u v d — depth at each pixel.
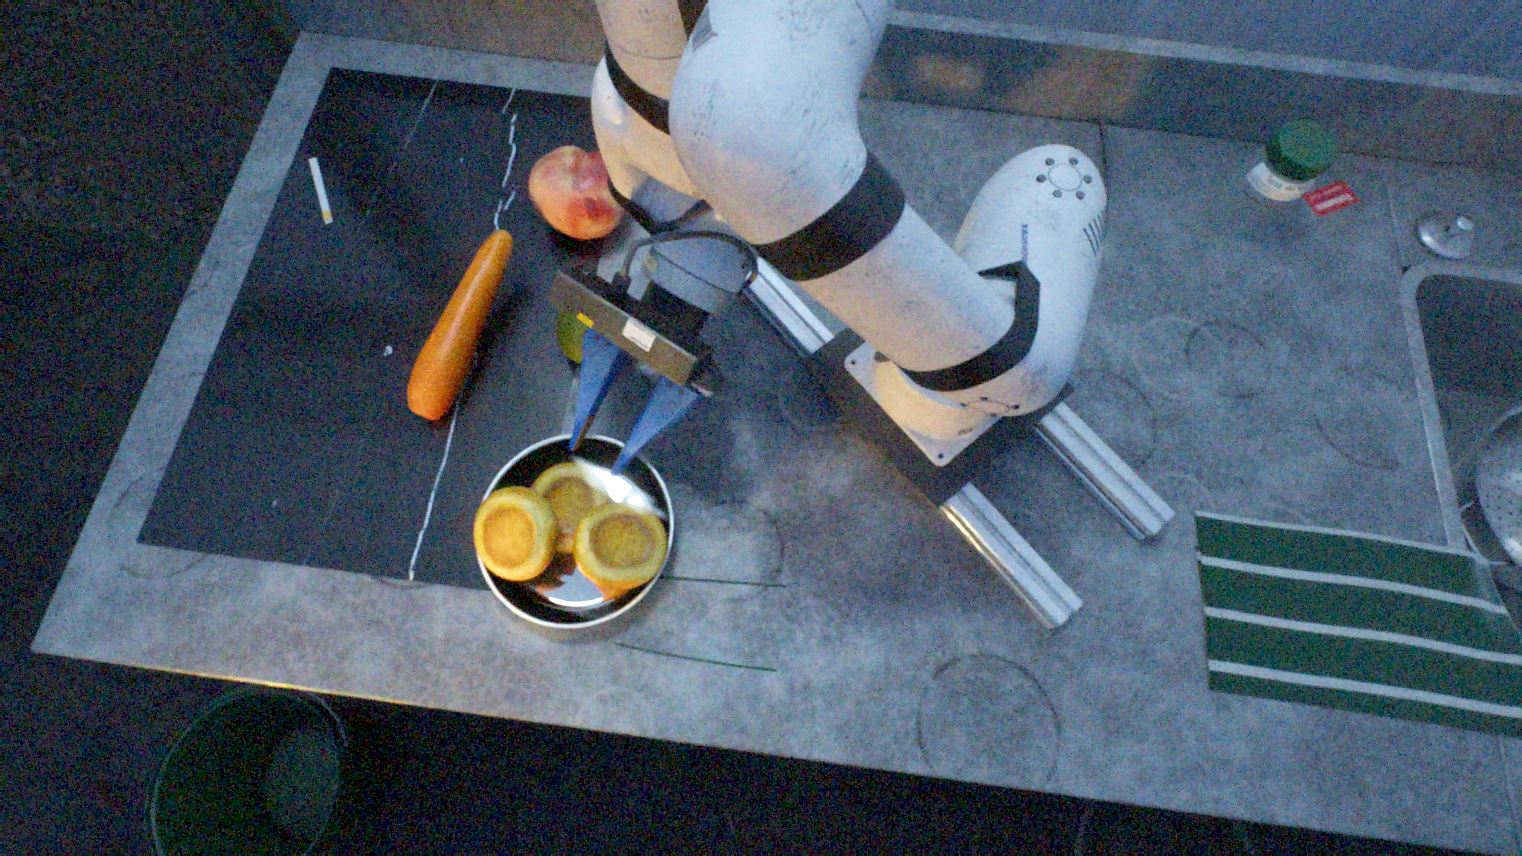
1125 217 0.810
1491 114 0.774
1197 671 0.650
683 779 1.408
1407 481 0.713
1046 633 0.658
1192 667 0.651
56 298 1.726
